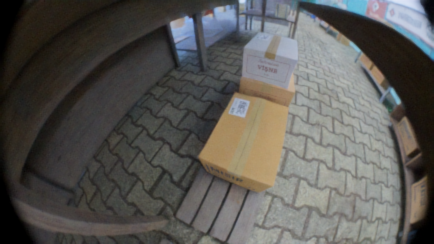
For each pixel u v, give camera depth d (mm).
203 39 1040
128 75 820
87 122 582
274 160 399
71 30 177
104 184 542
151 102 974
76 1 72
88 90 547
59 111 371
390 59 69
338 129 716
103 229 142
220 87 1035
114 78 714
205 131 780
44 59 119
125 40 406
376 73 963
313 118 795
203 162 456
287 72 520
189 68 1263
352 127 714
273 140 447
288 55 479
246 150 429
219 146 445
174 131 789
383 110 779
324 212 416
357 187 439
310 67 1241
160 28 921
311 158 622
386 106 812
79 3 88
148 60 951
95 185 527
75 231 72
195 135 765
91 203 441
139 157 675
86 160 589
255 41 579
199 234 428
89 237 284
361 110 810
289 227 412
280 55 477
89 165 608
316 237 344
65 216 67
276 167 383
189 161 663
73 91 445
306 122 783
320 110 842
